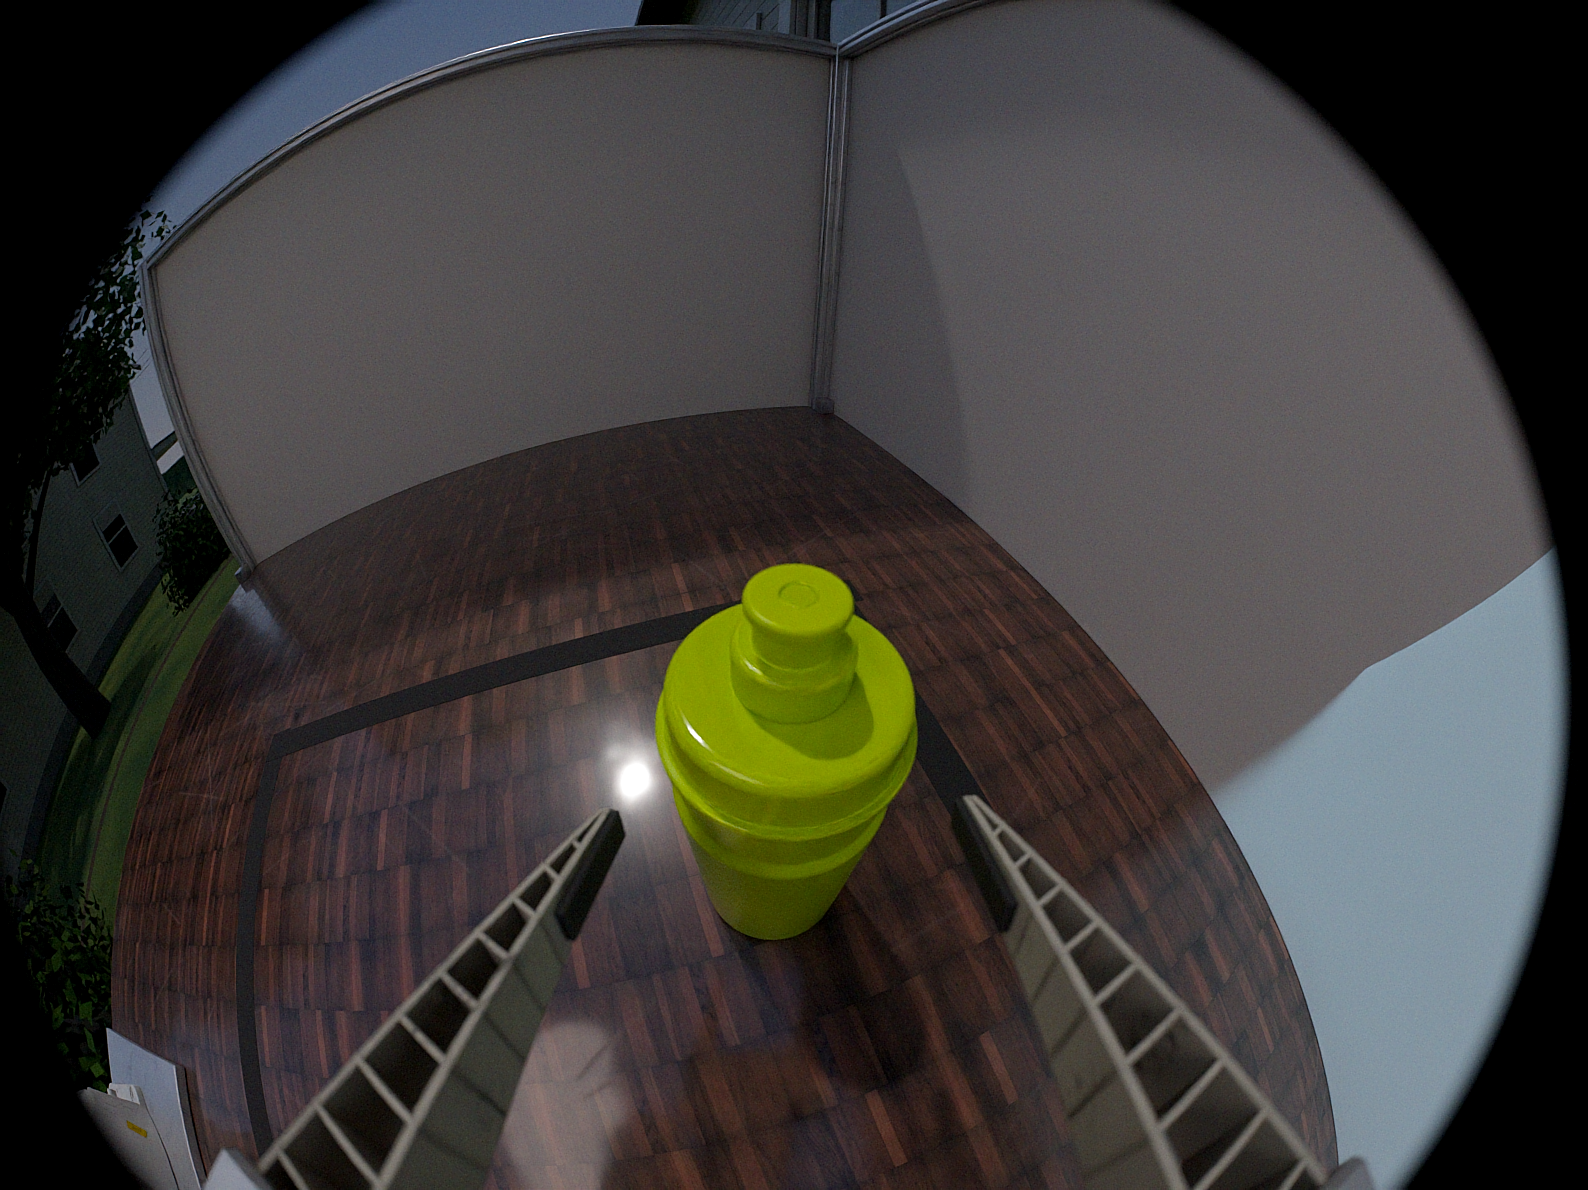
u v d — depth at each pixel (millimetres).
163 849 174
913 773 305
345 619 399
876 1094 180
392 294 359
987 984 216
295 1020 148
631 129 299
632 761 305
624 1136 160
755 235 511
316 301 282
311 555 510
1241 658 240
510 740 310
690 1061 191
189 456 268
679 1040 198
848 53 202
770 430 700
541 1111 161
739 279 572
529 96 185
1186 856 255
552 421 665
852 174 411
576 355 591
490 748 305
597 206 397
